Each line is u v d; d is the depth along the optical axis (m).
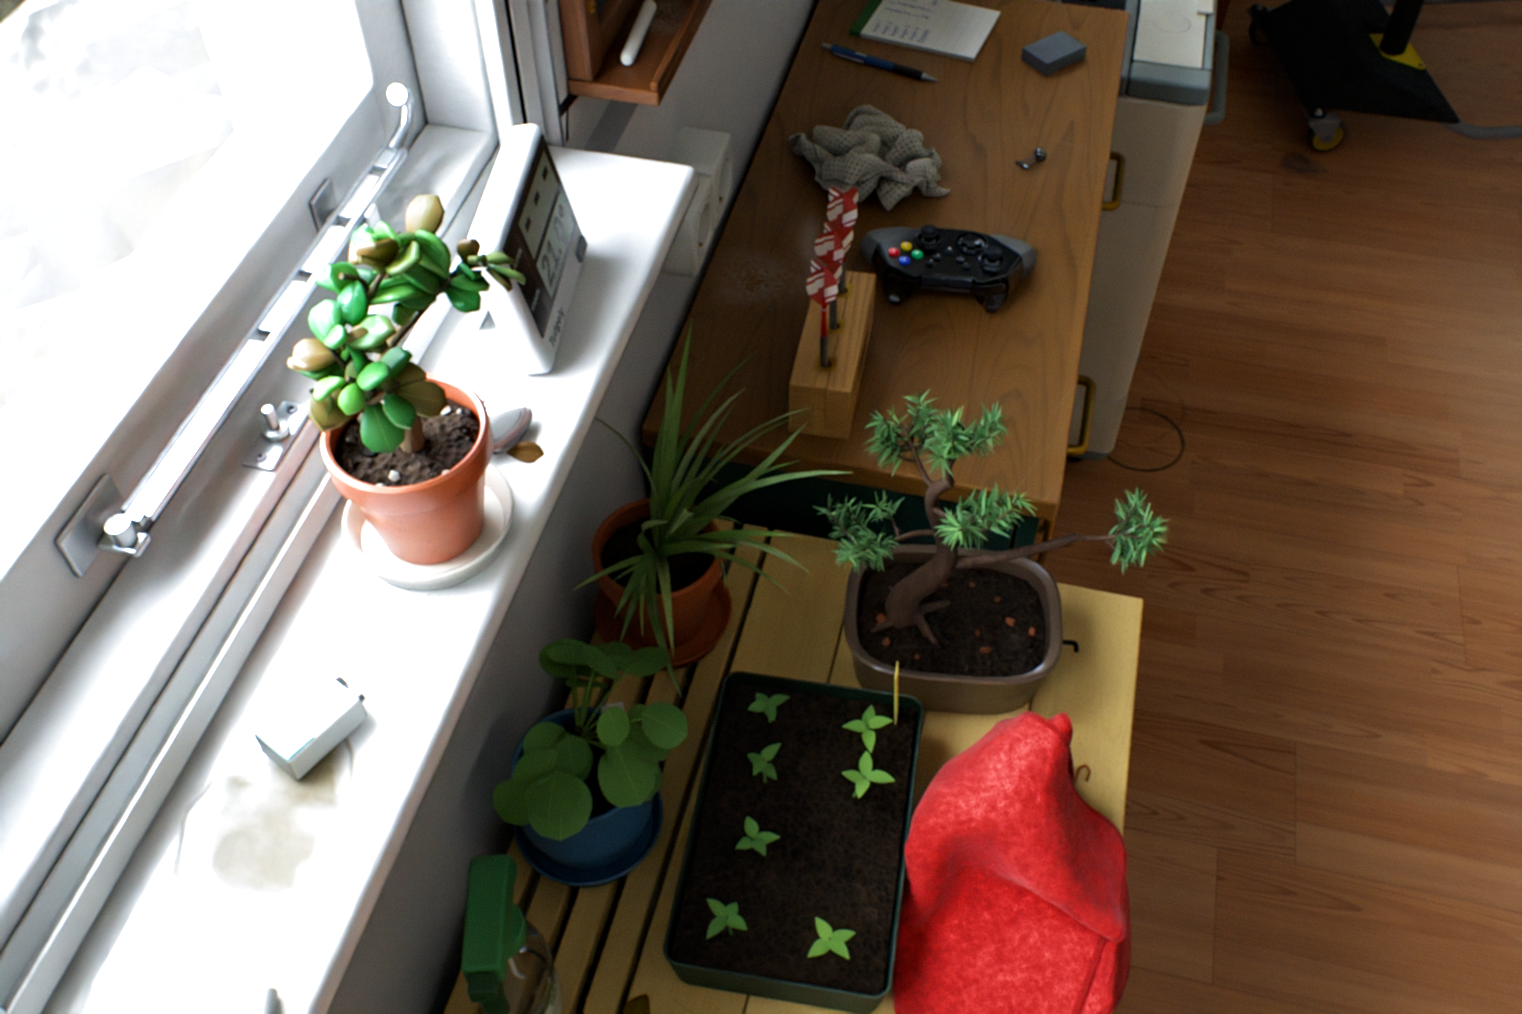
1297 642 2.092
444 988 0.990
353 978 0.822
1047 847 0.941
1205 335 2.526
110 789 0.627
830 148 1.403
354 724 0.667
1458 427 2.376
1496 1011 1.734
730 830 0.977
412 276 0.631
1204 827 1.897
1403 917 1.813
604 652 0.959
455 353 0.840
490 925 0.787
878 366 1.249
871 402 1.220
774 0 1.459
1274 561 2.192
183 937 0.605
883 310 1.297
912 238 1.306
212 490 0.721
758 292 1.314
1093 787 1.043
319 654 0.700
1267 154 2.877
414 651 0.701
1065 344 1.266
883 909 0.938
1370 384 2.444
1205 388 2.439
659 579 0.989
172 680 0.662
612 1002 0.940
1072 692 1.097
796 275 1.329
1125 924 0.966
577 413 0.808
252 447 0.737
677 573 1.071
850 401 1.157
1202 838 1.886
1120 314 2.023
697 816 0.981
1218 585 2.162
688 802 1.112
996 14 1.616
